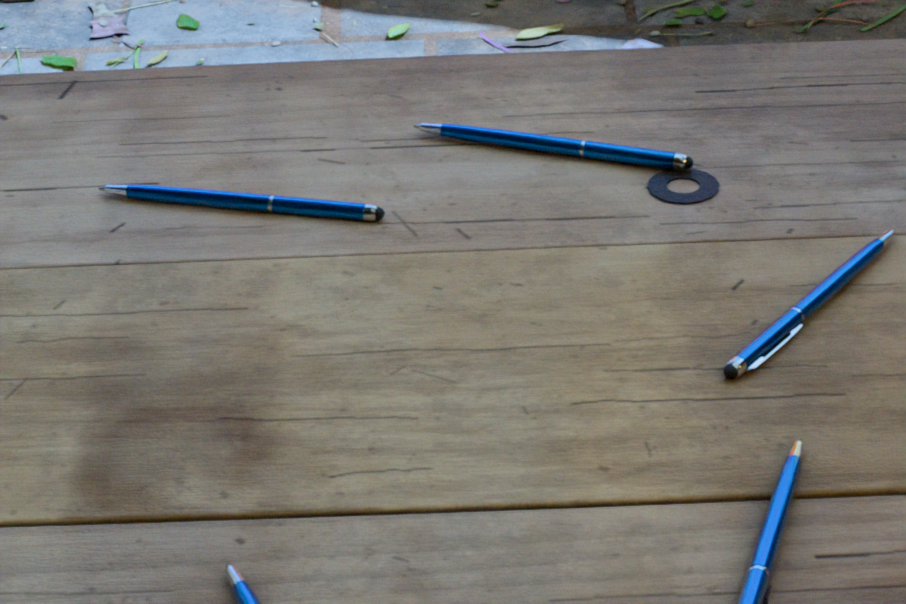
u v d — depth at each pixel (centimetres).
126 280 96.0
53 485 83.8
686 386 87.7
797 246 96.3
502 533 80.4
